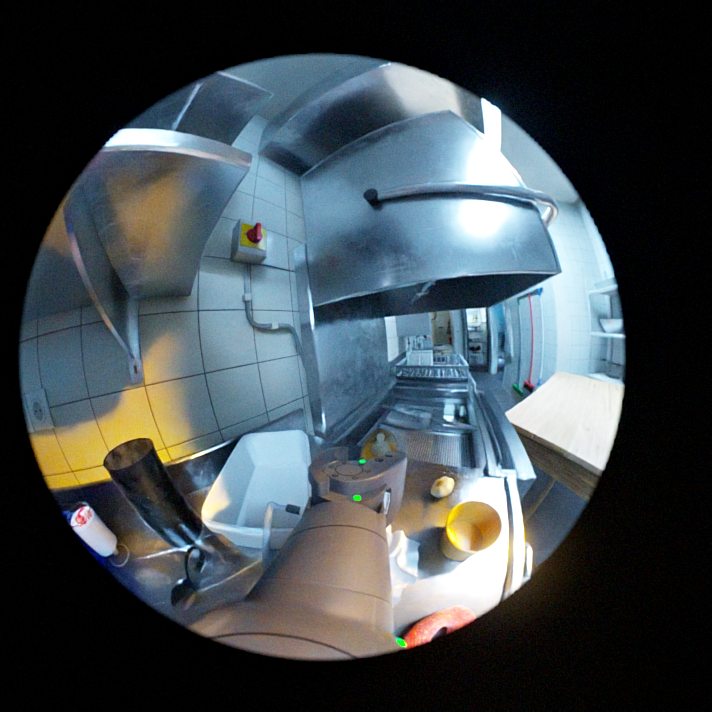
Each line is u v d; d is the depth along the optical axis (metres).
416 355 1.262
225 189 0.073
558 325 0.456
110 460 0.077
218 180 0.061
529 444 0.264
